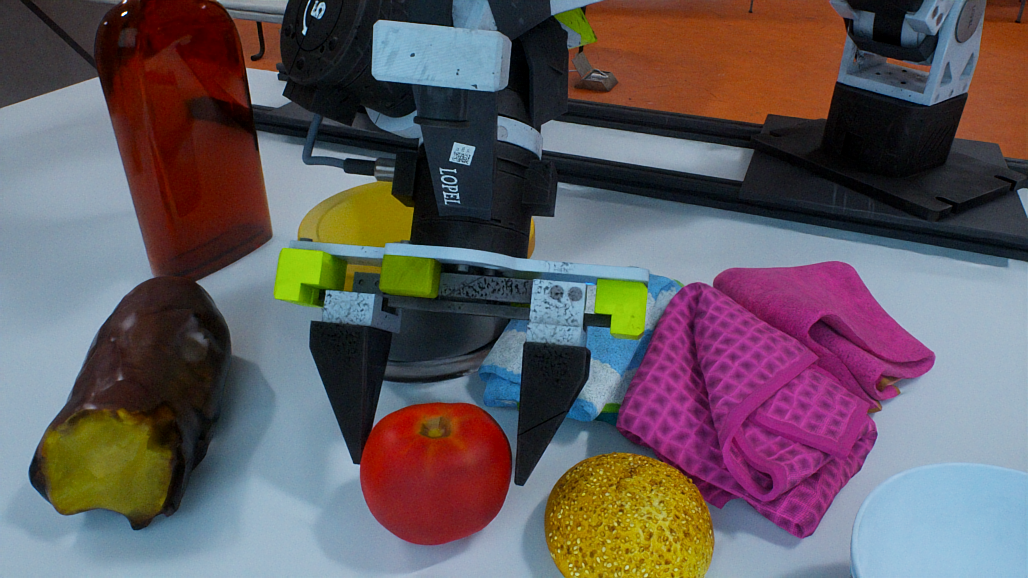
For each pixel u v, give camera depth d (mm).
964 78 595
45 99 850
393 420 323
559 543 313
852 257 567
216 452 383
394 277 326
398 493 303
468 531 318
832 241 589
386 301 348
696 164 717
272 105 844
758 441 351
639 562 297
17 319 480
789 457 339
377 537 339
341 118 305
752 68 3991
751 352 372
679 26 4793
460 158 286
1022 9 4991
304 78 293
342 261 361
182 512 350
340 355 330
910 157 598
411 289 324
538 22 311
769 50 4316
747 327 386
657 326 402
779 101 3520
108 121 792
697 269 548
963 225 556
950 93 590
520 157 335
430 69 212
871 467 381
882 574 292
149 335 372
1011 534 299
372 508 312
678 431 360
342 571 324
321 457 381
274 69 3834
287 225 597
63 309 491
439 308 346
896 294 523
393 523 309
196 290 414
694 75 3862
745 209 625
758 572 327
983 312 505
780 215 617
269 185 661
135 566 324
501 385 405
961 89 598
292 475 370
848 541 342
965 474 298
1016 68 4073
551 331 318
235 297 506
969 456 389
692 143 765
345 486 365
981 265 560
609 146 754
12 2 2168
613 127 795
